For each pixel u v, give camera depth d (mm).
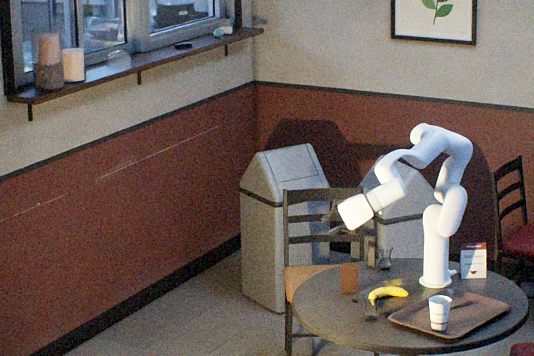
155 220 6316
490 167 6483
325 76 6841
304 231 6134
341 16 6691
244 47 6930
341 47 6742
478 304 4331
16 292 5350
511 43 6238
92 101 5694
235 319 6133
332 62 6795
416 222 5789
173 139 6376
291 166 6118
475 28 6296
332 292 4489
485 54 6327
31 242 5407
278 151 6131
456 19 6344
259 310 6245
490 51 6308
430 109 6571
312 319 4241
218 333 5962
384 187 4104
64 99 5498
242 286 6435
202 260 6794
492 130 6421
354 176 6917
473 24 6291
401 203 5723
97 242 5871
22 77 5275
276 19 6901
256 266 6266
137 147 6083
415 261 4795
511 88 6304
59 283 5632
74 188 5651
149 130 6162
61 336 5693
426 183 5759
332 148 6941
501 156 6434
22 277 5377
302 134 7016
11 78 5119
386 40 6594
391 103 6680
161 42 6211
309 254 6187
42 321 5546
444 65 6462
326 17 6739
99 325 5961
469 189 6579
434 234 4482
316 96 6904
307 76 6899
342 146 6905
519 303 4334
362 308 4330
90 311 5885
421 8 6427
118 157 5944
